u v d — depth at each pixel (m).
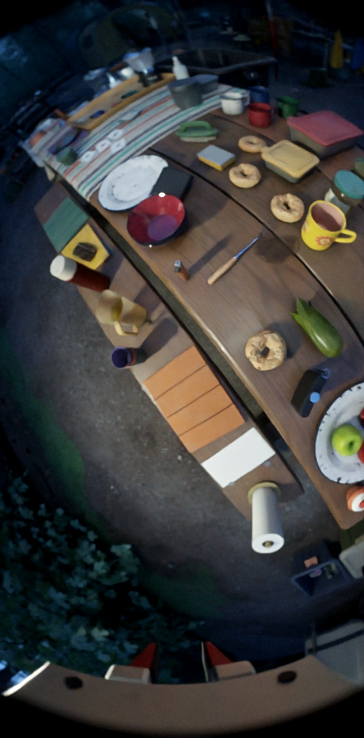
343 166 0.345
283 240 0.439
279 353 0.432
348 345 0.408
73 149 0.576
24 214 1.994
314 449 0.421
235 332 0.485
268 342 0.443
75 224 0.963
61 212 1.000
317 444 0.421
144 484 1.608
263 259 0.455
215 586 1.477
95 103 0.580
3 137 2.866
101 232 0.933
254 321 0.471
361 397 0.391
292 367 0.452
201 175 0.481
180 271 0.450
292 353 0.450
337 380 0.420
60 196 1.028
